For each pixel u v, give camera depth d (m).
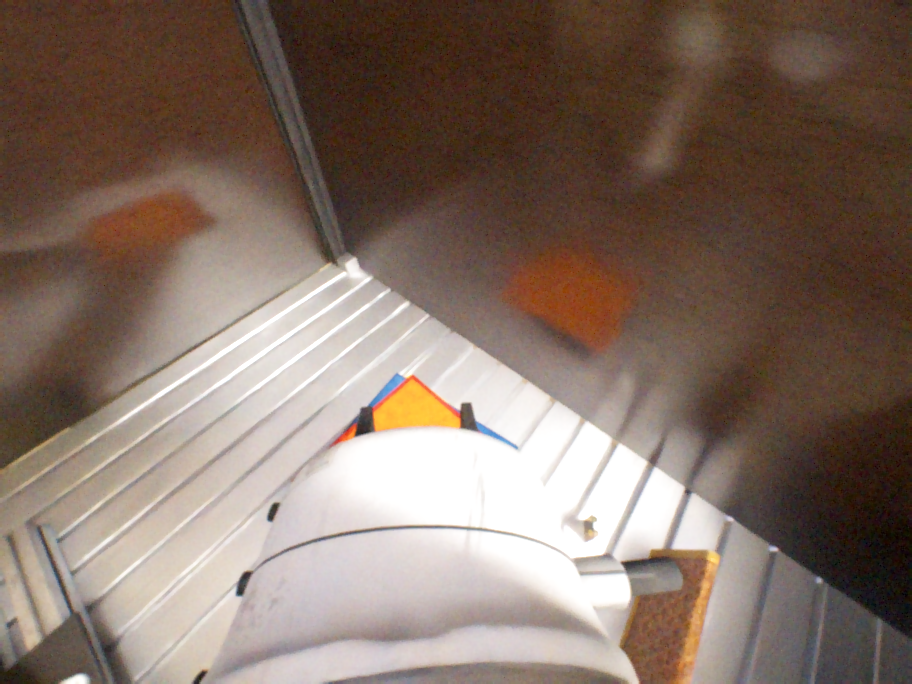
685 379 0.317
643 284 0.284
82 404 0.456
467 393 0.498
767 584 0.366
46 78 0.294
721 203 0.213
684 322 0.281
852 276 0.193
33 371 0.396
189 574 0.370
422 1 0.254
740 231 0.215
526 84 0.244
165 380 0.503
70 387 0.435
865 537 0.296
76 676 0.284
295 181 0.522
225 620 0.339
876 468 0.252
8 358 0.373
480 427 0.461
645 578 0.076
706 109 0.189
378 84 0.334
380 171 0.421
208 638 0.331
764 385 0.270
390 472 0.073
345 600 0.051
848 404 0.237
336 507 0.067
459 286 0.469
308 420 0.475
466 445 0.083
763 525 0.373
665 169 0.221
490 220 0.352
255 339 0.551
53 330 0.391
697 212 0.225
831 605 0.351
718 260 0.235
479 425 0.463
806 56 0.155
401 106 0.333
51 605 0.320
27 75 0.286
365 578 0.054
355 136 0.410
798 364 0.243
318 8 0.322
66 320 0.396
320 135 0.457
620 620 0.343
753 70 0.168
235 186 0.460
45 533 0.372
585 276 0.318
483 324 0.491
